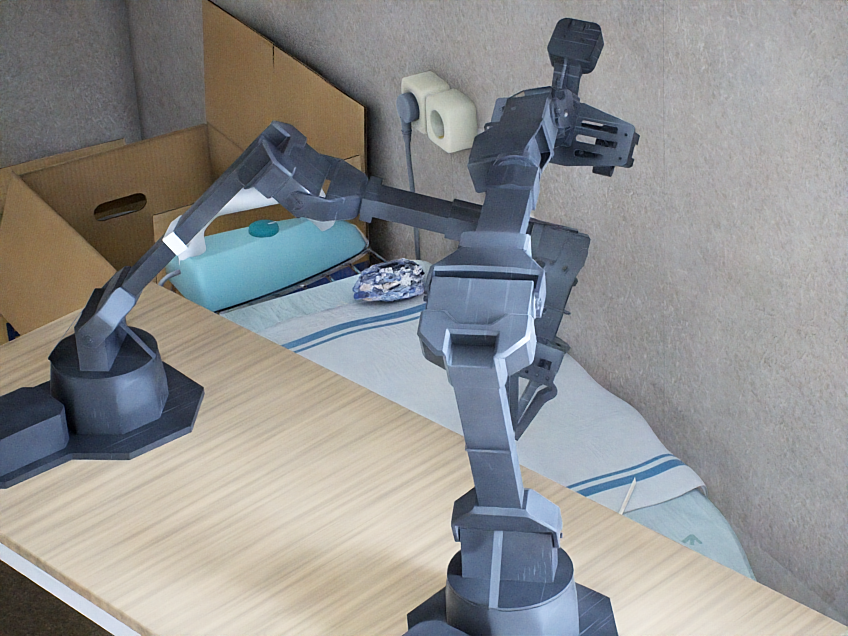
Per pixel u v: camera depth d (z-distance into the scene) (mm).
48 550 2459
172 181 3814
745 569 2471
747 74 2415
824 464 2488
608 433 2717
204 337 2842
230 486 2548
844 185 2310
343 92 3338
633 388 2841
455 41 3028
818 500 2519
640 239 2721
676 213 2628
